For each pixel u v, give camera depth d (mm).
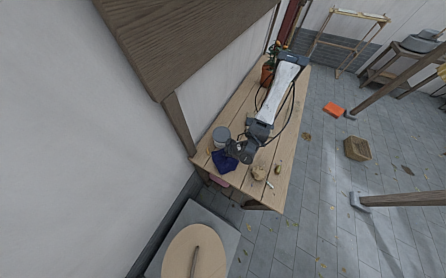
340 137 1782
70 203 238
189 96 448
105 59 198
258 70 1120
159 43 231
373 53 2441
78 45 167
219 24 375
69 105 183
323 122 1930
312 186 1386
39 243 219
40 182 188
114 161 285
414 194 921
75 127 199
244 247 1077
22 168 167
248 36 742
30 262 219
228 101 927
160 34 226
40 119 164
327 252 1082
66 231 253
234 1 397
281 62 327
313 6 2376
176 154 538
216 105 733
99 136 236
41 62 147
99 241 344
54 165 195
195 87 459
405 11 1964
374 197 1157
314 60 2970
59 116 178
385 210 1284
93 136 227
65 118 184
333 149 1666
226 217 1192
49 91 161
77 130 203
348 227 1189
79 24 160
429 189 1423
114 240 400
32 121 158
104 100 219
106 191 299
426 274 1031
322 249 1091
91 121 215
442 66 1059
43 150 178
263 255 1053
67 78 170
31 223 199
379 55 2343
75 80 178
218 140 593
